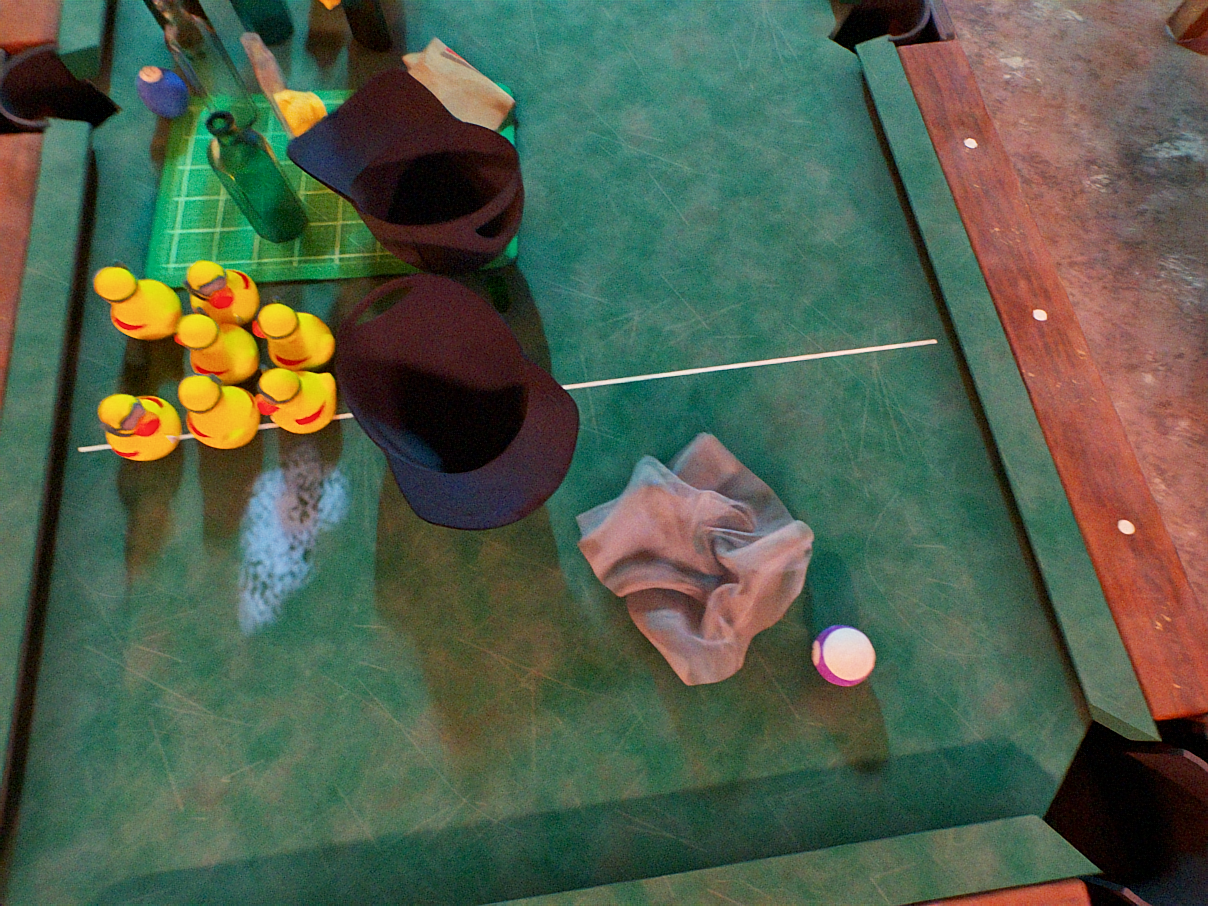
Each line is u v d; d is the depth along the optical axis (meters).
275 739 0.664
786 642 0.697
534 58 0.958
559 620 0.703
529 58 0.958
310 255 0.843
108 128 0.912
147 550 0.725
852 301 0.829
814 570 0.721
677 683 0.683
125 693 0.677
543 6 0.991
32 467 0.713
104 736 0.664
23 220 0.813
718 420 0.777
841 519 0.739
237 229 0.856
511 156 0.763
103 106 0.983
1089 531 0.693
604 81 0.944
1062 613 0.669
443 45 0.940
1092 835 0.767
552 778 0.654
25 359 0.754
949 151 0.854
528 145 0.906
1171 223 1.802
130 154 0.898
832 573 0.720
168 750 0.660
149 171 0.890
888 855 0.598
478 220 0.705
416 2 0.992
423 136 0.808
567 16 0.985
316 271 0.836
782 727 0.670
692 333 0.814
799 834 0.639
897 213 0.873
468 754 0.661
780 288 0.835
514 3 0.993
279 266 0.838
